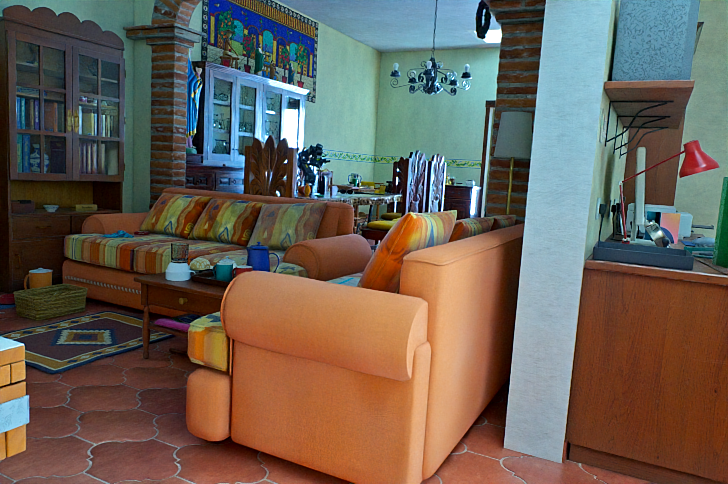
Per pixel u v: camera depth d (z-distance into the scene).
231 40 6.196
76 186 4.704
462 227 2.290
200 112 5.626
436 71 6.306
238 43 6.306
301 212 3.653
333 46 8.083
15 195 4.263
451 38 8.181
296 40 7.262
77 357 2.796
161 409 2.287
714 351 1.824
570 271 1.975
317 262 3.152
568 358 2.003
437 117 9.069
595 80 1.888
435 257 1.681
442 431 1.796
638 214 2.341
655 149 3.580
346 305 1.666
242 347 1.887
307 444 1.795
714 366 1.828
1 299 3.674
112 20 4.870
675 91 1.876
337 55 8.206
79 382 2.507
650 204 3.552
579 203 1.943
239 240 3.753
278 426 1.845
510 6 3.485
